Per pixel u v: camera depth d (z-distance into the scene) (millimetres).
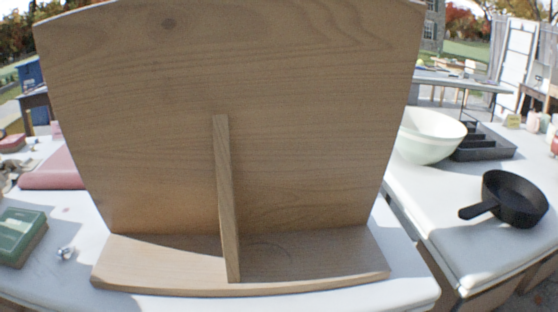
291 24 271
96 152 336
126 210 408
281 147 365
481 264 389
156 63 278
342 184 418
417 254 434
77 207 523
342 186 420
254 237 459
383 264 398
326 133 359
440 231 481
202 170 374
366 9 265
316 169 394
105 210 405
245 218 441
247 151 363
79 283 346
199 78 296
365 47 292
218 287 362
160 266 387
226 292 363
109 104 298
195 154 357
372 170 407
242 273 388
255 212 435
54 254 388
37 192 556
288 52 290
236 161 371
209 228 449
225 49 280
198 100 312
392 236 480
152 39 261
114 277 353
